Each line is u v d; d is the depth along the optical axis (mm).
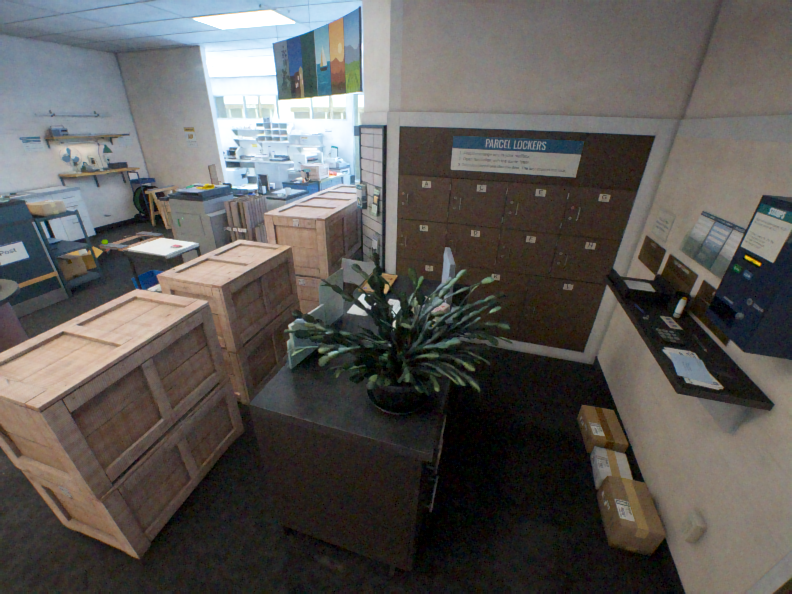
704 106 1826
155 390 1511
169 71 5705
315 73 3429
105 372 1278
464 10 2136
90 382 1227
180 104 5918
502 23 2109
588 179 2338
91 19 3939
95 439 1287
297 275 3121
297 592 1436
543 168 2389
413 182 2700
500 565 1546
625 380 2264
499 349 3097
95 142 5790
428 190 2692
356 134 8698
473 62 2246
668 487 1612
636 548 1576
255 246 2646
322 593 1435
